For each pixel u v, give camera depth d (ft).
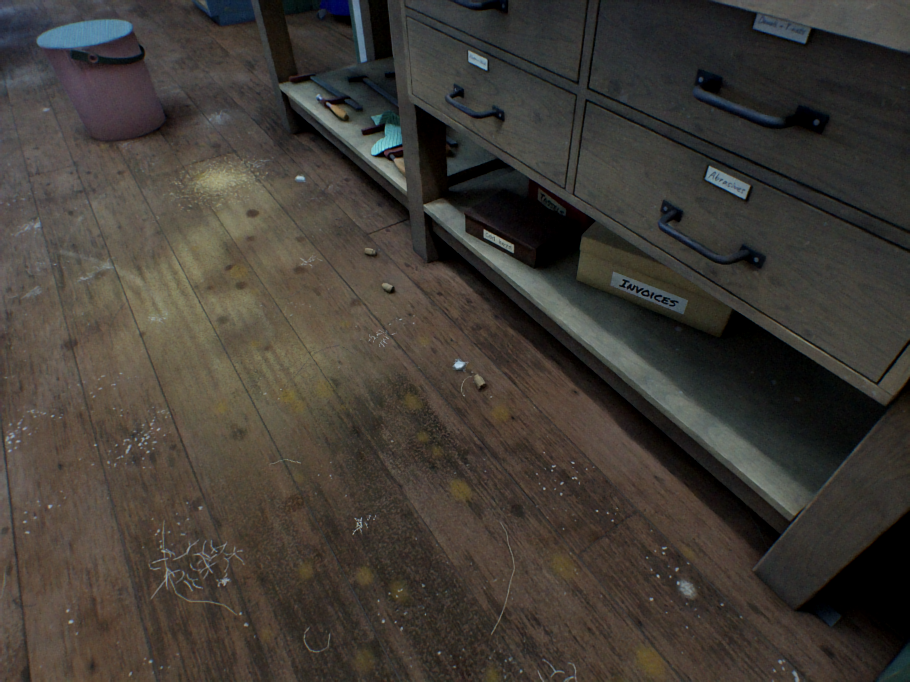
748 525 3.248
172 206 5.843
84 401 4.008
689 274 2.489
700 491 3.407
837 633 2.833
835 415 3.029
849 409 3.055
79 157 6.659
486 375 4.101
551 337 4.366
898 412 2.010
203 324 4.553
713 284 2.402
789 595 2.885
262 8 5.994
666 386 3.196
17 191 6.127
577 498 3.390
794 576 2.797
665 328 3.529
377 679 2.730
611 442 3.670
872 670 2.714
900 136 1.618
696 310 3.438
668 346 3.418
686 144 2.225
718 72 1.992
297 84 6.505
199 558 3.175
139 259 5.197
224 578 3.092
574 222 4.075
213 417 3.881
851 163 1.755
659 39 2.132
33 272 5.092
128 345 4.398
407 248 5.234
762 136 1.956
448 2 3.126
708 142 2.150
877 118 1.647
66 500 3.453
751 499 2.929
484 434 3.734
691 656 2.774
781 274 2.115
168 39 9.695
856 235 1.832
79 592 3.056
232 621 2.932
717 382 3.209
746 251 2.181
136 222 5.641
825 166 1.823
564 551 3.162
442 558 3.148
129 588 3.066
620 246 3.522
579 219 4.115
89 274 5.052
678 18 2.034
